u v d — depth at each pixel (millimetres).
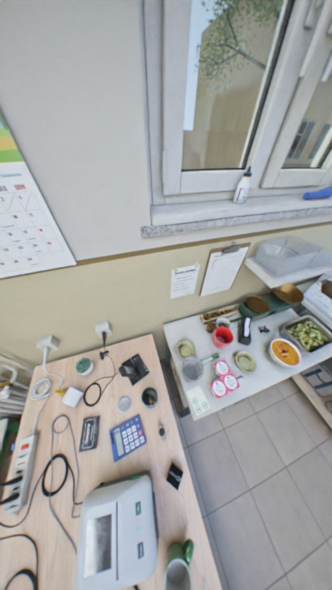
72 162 338
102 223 451
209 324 904
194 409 661
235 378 692
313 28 338
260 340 892
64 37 227
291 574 744
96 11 219
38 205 364
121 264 575
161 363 1539
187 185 516
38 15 206
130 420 649
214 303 1023
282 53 372
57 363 828
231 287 945
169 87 347
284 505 916
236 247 659
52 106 274
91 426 634
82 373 737
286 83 401
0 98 248
